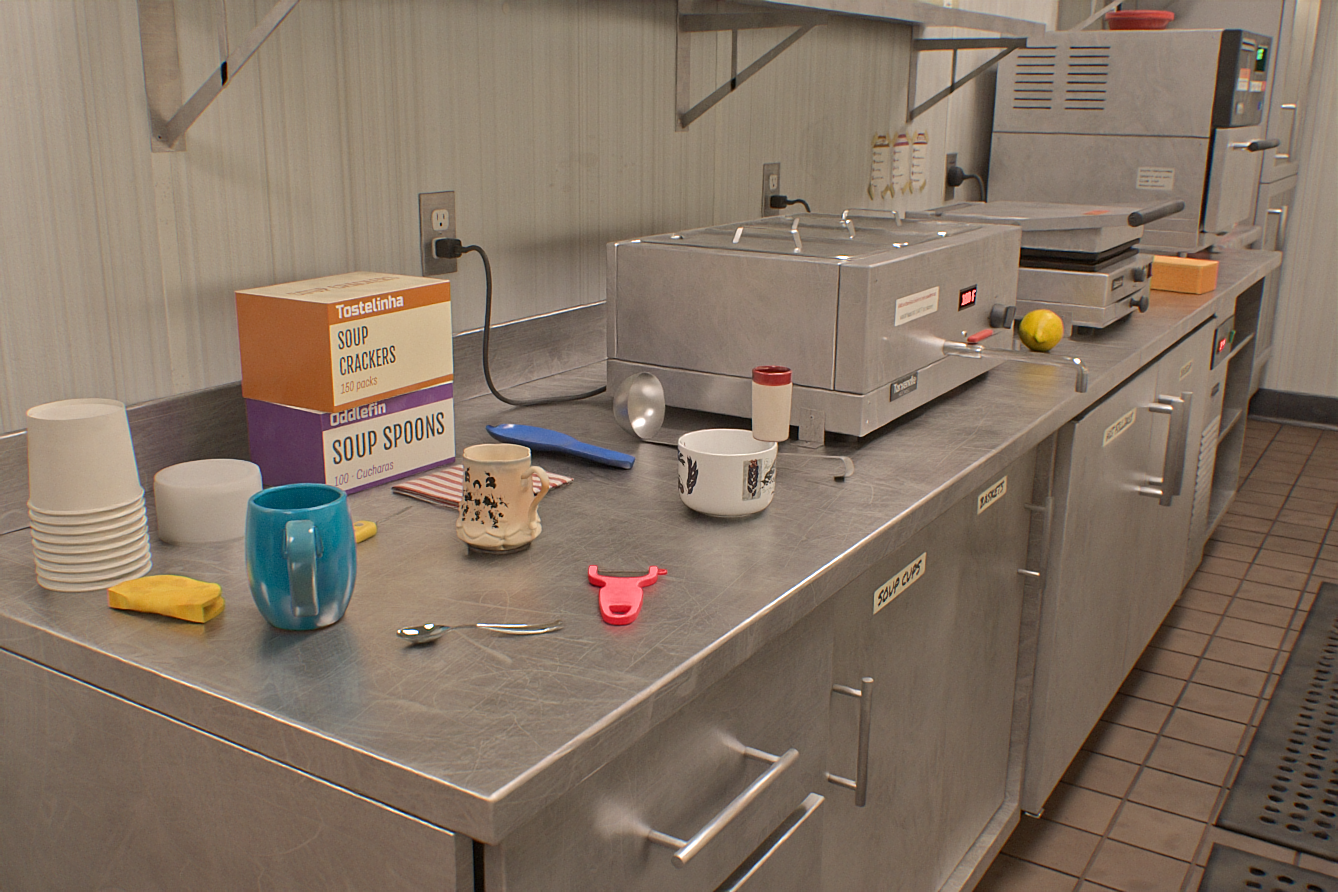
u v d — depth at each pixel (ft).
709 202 7.900
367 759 2.861
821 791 4.582
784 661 3.922
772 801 4.009
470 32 5.857
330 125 5.238
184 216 4.715
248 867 3.209
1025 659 6.897
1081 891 7.279
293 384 4.533
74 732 3.519
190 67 4.639
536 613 3.614
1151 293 9.599
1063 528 6.702
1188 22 14.803
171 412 4.674
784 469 5.019
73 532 3.677
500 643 3.416
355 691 3.135
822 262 5.189
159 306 4.683
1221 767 8.641
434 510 4.485
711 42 7.634
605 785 3.126
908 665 5.182
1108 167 11.072
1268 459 16.019
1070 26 13.756
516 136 6.245
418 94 5.636
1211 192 10.688
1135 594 8.663
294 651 3.353
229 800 3.189
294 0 4.106
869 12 7.143
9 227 4.159
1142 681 9.901
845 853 4.893
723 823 3.400
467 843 2.809
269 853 3.147
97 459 3.673
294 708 3.046
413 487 4.657
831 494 4.713
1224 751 8.867
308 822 3.032
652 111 7.215
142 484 4.616
